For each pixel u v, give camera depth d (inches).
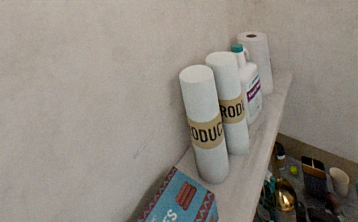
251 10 36.14
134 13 16.49
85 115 12.72
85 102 12.78
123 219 14.26
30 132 10.43
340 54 28.24
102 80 13.81
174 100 19.60
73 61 12.40
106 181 13.48
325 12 28.41
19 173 9.95
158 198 14.32
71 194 11.73
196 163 17.60
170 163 18.48
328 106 30.73
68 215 11.53
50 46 11.46
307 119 33.36
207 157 16.22
